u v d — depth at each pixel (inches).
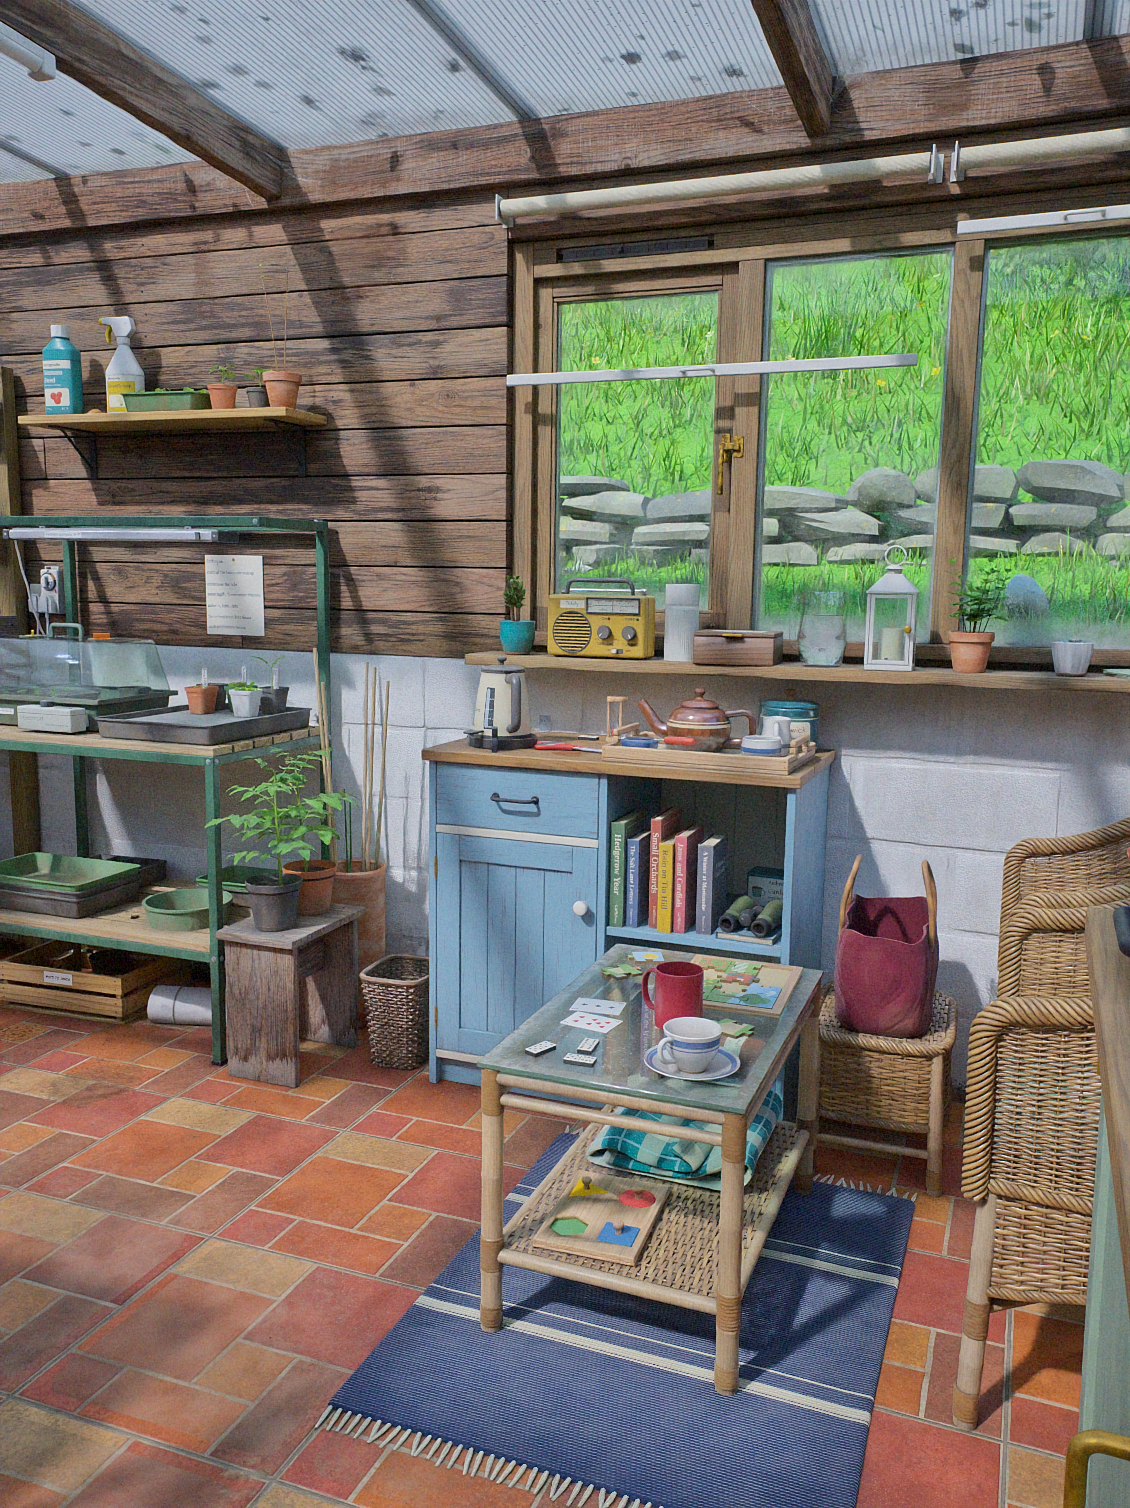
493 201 116.40
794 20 88.16
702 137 107.37
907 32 96.13
